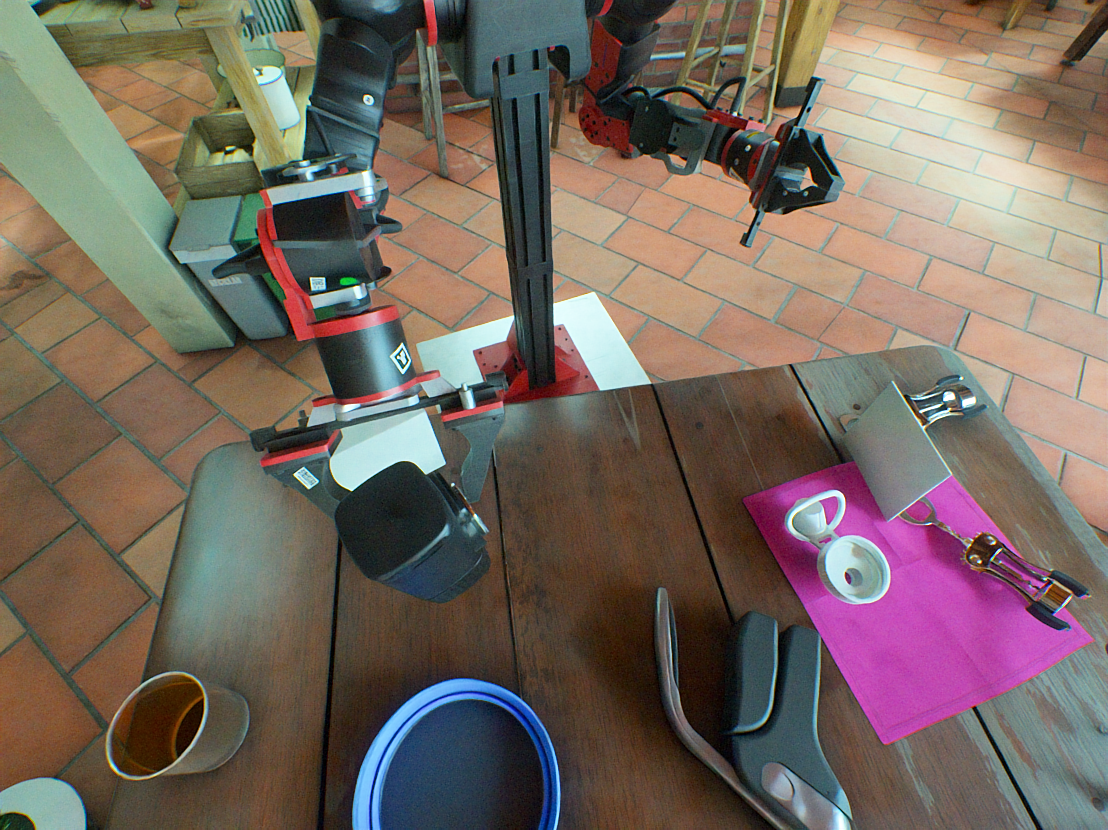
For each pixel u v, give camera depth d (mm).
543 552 613
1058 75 2859
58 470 1571
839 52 3050
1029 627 559
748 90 2812
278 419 1664
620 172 2400
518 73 612
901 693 527
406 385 351
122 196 1373
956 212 2204
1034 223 2161
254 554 616
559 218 2217
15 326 1906
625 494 653
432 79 2096
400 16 511
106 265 1503
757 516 634
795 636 511
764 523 629
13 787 1031
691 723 515
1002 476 660
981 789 483
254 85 1527
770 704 479
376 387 338
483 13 528
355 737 513
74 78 1264
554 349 1034
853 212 2213
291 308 327
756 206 592
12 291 2011
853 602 552
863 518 630
